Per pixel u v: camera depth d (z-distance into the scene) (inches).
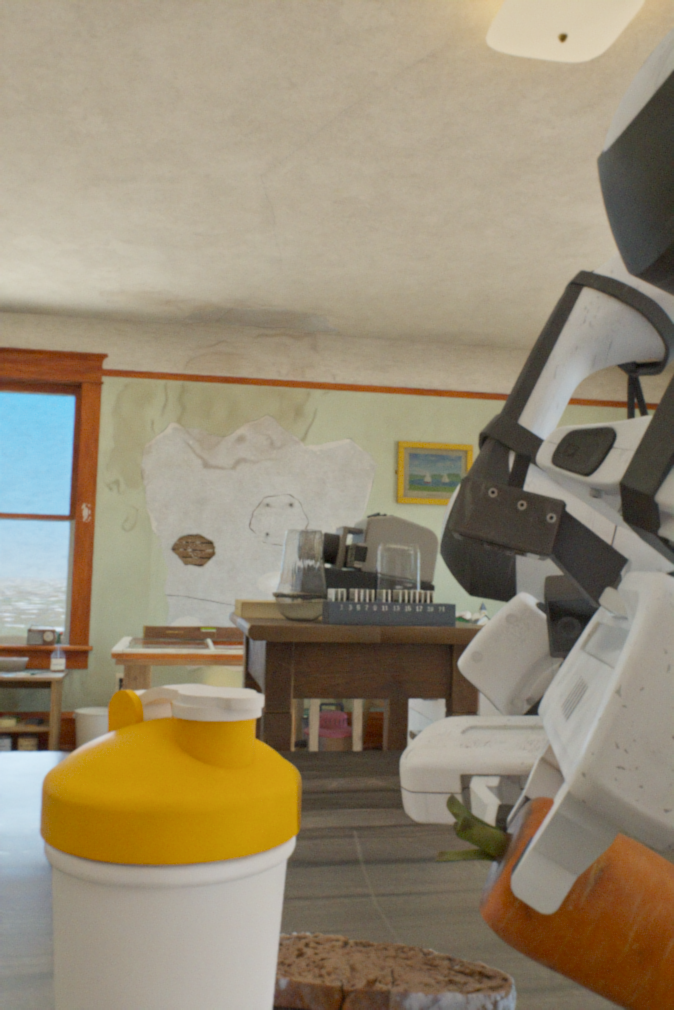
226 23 102.20
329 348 229.53
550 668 21.49
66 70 112.47
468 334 226.54
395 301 201.53
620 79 111.47
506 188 142.91
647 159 9.72
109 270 185.65
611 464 14.48
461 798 18.28
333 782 41.26
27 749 195.73
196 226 161.40
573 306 25.64
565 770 11.22
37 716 209.13
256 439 224.33
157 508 218.67
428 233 162.04
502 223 156.75
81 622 212.54
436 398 233.34
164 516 218.73
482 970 20.07
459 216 154.24
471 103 117.94
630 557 22.60
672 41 9.72
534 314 208.57
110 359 219.75
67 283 194.54
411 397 232.19
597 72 110.09
